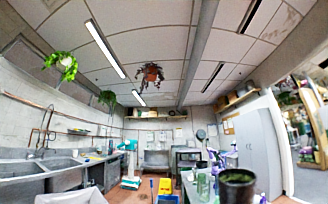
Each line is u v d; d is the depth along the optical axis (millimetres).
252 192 199
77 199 413
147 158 2942
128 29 896
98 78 1799
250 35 792
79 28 718
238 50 1082
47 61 556
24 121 445
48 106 776
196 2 601
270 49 866
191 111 3612
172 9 696
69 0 391
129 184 1578
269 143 856
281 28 500
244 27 686
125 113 3783
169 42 1114
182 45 1153
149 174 2478
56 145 863
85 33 808
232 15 638
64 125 1098
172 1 616
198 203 442
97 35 841
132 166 1878
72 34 754
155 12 728
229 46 1054
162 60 1441
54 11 404
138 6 653
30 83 542
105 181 1270
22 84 433
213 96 2853
